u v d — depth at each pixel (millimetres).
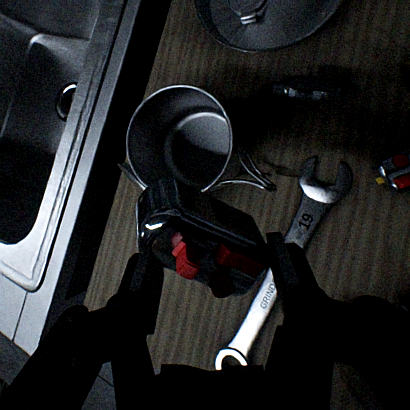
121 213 411
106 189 477
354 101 324
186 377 100
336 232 313
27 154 769
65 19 661
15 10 709
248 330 324
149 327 143
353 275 303
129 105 478
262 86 364
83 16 610
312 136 335
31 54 815
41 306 415
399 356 92
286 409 81
